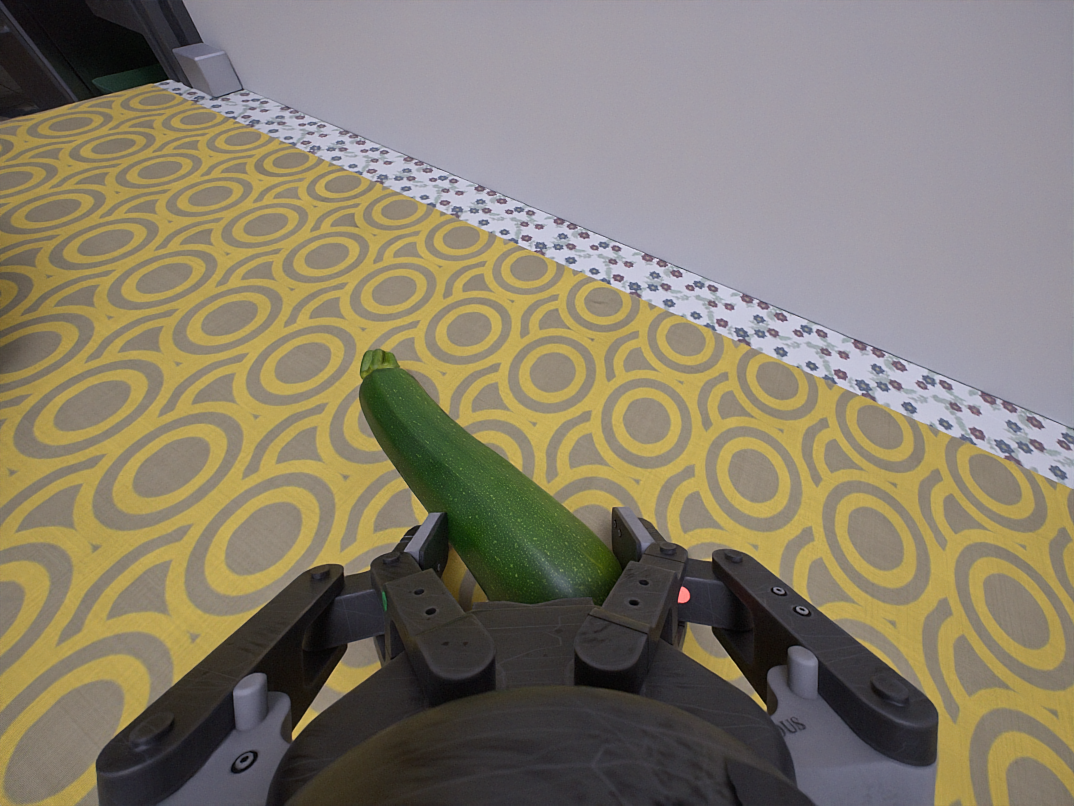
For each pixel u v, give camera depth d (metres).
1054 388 0.256
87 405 0.212
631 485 0.214
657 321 0.290
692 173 0.275
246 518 0.186
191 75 0.425
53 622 0.157
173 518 0.183
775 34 0.206
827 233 0.259
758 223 0.276
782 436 0.241
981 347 0.260
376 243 0.312
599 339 0.274
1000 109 0.186
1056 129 0.182
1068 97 0.174
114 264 0.273
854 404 0.261
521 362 0.256
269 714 0.072
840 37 0.196
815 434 0.244
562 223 0.354
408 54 0.319
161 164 0.348
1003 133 0.191
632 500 0.209
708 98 0.240
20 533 0.174
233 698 0.069
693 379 0.261
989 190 0.207
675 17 0.221
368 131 0.401
